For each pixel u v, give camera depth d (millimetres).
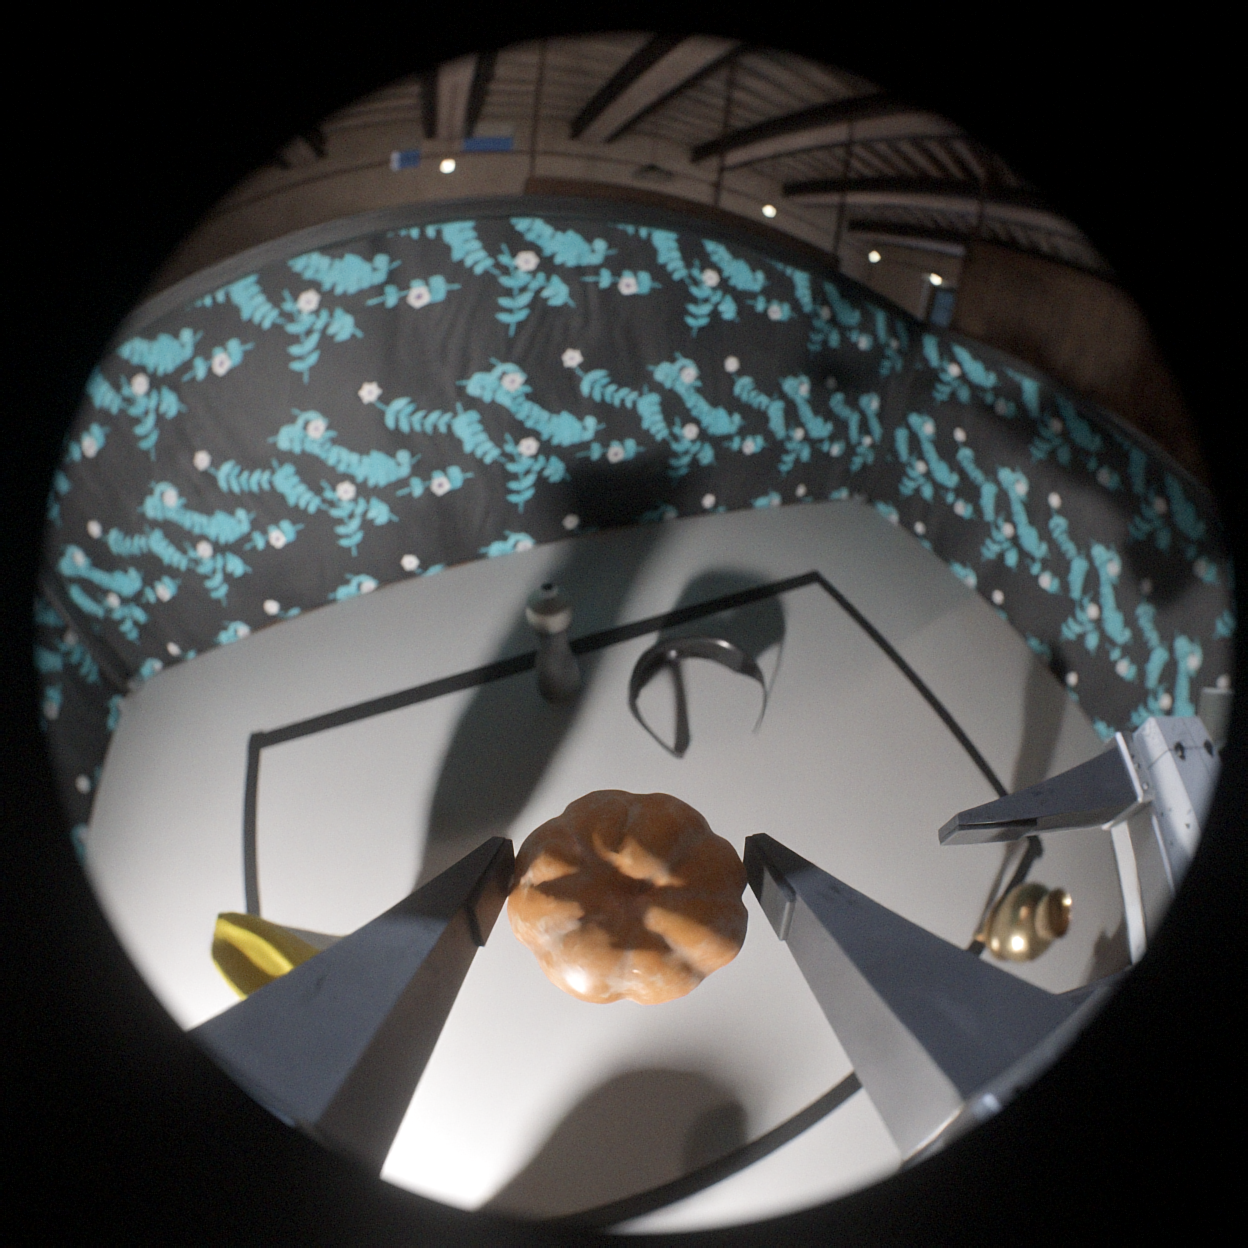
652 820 82
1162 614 259
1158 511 229
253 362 239
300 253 172
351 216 170
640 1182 89
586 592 585
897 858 322
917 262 3330
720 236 350
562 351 448
